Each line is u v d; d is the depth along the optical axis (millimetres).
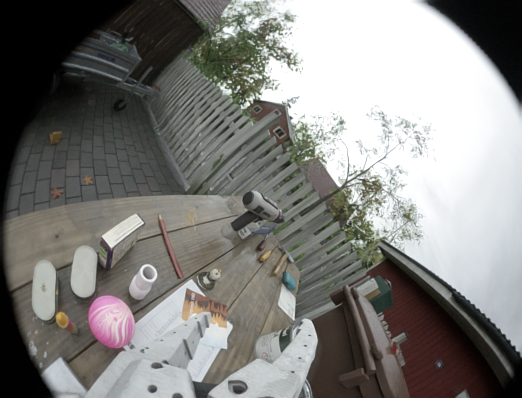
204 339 241
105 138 714
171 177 1502
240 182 1471
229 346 277
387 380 206
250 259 577
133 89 802
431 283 2183
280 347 291
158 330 179
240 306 388
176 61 1223
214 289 350
